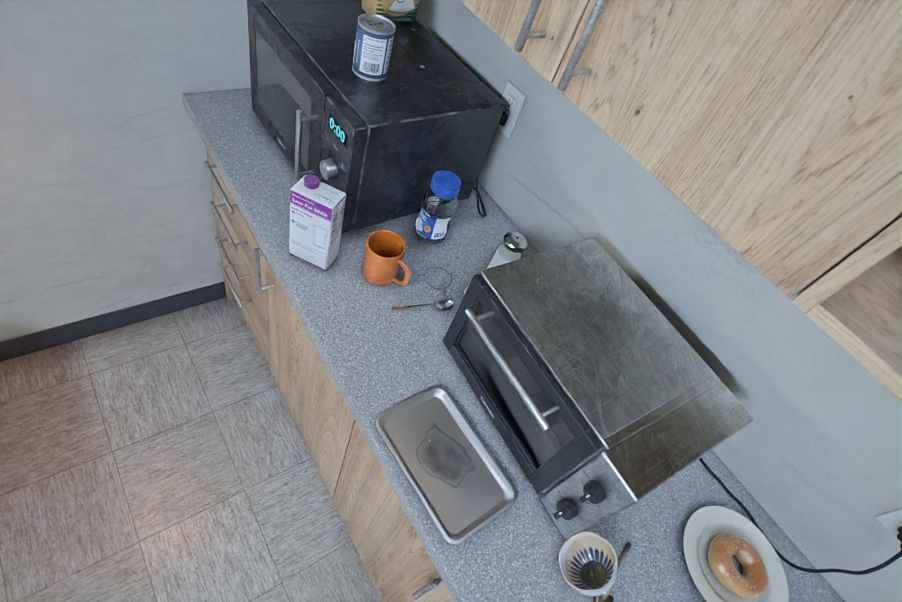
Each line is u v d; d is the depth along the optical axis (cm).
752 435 94.5
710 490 96.4
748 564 85.7
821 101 44.8
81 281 157.1
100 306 169.1
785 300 82.4
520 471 88.7
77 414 159.8
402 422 88.5
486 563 77.8
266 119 123.4
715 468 99.8
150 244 160.7
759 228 52.3
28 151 120.3
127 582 137.1
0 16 98.8
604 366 77.7
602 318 84.1
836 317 49.2
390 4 114.3
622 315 85.8
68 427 156.8
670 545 87.4
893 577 81.8
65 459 151.3
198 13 117.5
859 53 41.7
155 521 147.5
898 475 76.8
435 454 86.4
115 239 152.2
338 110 92.3
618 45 58.9
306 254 102.8
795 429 87.6
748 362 90.8
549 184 117.2
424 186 115.0
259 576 145.7
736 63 49.4
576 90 65.5
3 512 139.5
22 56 105.6
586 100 64.8
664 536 88.2
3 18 99.3
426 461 85.2
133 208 147.5
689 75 53.3
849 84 42.8
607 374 76.8
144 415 164.8
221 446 165.1
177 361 178.9
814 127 45.8
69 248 146.1
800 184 48.0
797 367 84.1
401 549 105.6
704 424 75.7
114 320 176.7
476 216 128.8
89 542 140.4
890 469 77.4
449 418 91.3
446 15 128.5
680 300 98.3
